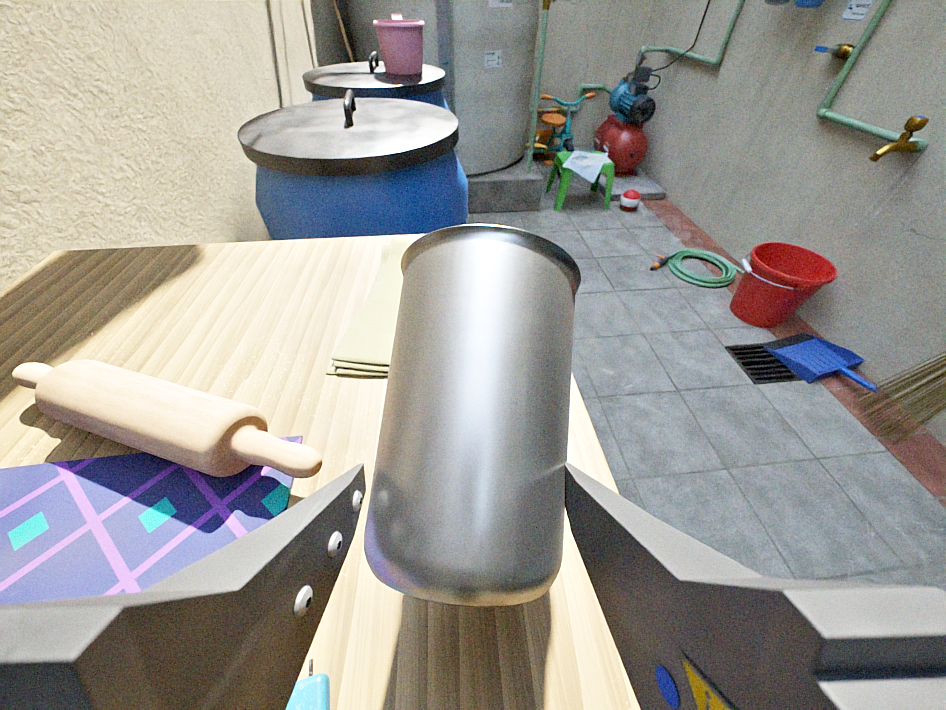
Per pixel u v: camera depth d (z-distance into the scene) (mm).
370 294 336
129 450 229
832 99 1391
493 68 1780
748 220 1807
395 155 622
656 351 1423
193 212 641
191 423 191
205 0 724
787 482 1055
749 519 981
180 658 52
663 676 70
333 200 649
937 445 1146
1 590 174
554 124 2546
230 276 362
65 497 205
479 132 1948
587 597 177
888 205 1244
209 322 314
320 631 167
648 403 1247
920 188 1158
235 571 67
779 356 1393
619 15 2453
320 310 327
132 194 514
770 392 1287
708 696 59
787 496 1027
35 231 387
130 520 197
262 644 69
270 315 322
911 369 1215
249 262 380
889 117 1223
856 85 1310
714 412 1224
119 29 514
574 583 181
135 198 519
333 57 1707
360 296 342
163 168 577
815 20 1430
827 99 1380
